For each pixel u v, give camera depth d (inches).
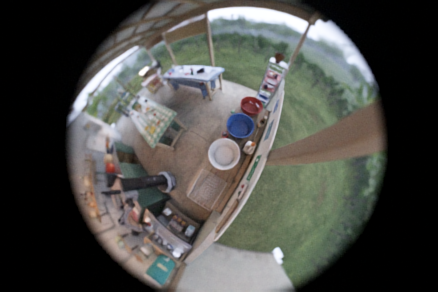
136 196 21.77
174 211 46.09
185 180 61.67
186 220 44.28
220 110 81.15
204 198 32.35
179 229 36.39
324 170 60.04
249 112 39.35
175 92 94.19
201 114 80.05
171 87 91.98
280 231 43.27
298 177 60.20
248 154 37.87
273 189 58.70
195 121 77.71
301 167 62.94
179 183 60.68
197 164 65.79
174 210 46.39
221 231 14.78
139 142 72.11
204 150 69.24
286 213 49.95
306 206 48.86
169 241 20.05
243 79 101.21
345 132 2.43
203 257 22.27
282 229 43.85
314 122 81.41
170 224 36.12
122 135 76.98
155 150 69.16
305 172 61.05
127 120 86.56
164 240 19.54
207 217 52.24
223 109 81.50
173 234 23.03
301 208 49.19
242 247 39.84
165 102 89.00
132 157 59.50
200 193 33.70
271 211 52.41
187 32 30.02
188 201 56.23
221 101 84.96
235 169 37.04
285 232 41.71
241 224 49.93
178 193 57.94
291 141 71.18
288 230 42.05
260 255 30.75
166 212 40.69
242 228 48.45
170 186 51.98
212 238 21.42
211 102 84.74
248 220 51.01
